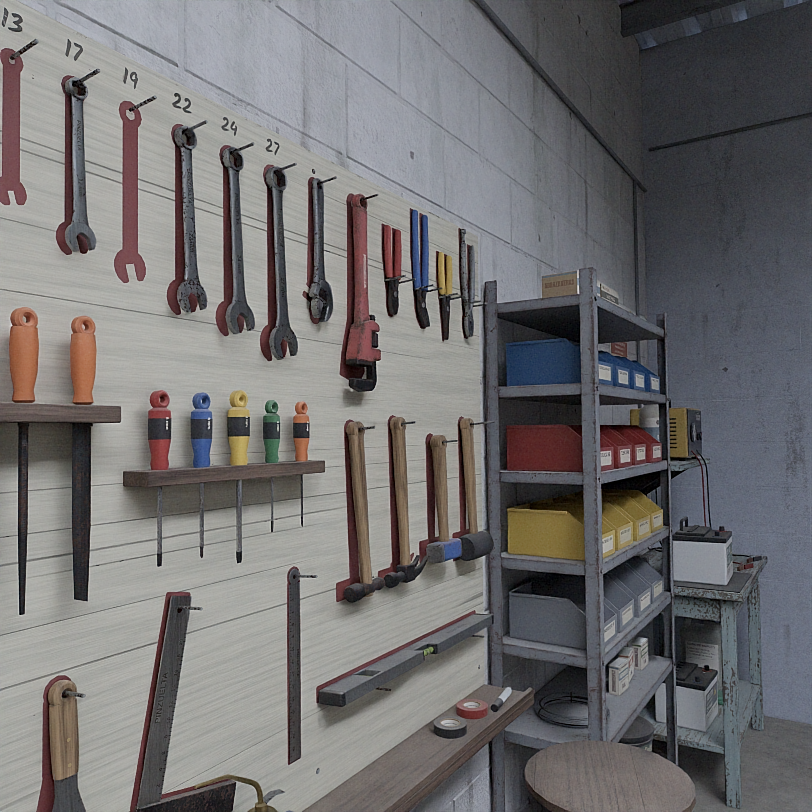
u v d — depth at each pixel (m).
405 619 1.451
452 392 1.652
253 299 1.107
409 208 1.513
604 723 1.687
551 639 1.802
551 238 2.340
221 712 1.026
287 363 1.169
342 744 1.263
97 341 0.874
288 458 1.164
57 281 0.832
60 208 0.838
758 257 3.168
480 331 1.866
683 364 3.327
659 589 2.283
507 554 1.862
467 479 1.656
